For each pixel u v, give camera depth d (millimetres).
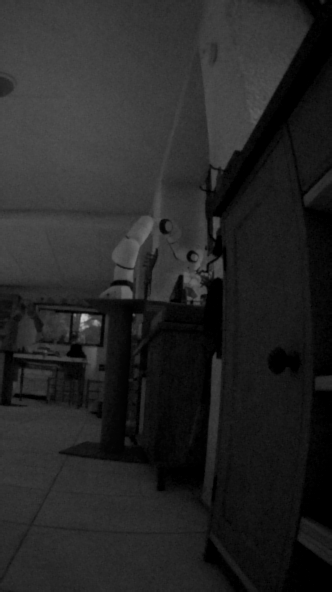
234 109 991
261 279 559
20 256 5683
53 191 3601
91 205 3892
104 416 1959
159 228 2212
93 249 5230
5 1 1305
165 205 2947
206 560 644
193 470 1581
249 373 587
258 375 548
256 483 497
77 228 4535
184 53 1705
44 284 7312
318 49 285
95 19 1482
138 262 5121
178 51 1695
